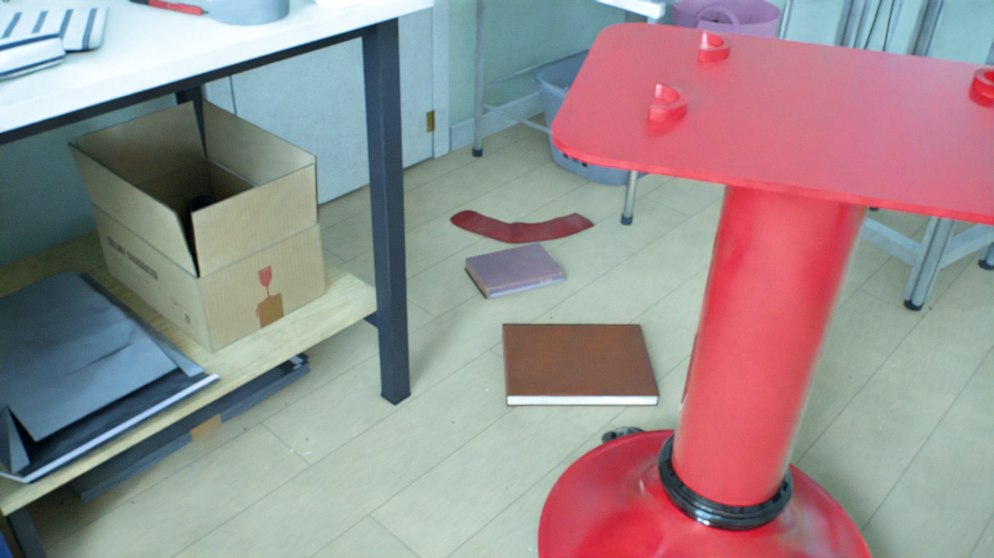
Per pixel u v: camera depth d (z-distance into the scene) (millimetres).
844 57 994
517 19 2494
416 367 1710
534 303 1899
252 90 1910
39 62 915
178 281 1386
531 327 1779
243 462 1489
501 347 1770
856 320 1883
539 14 2558
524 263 1973
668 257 2069
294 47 1134
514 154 2493
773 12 2944
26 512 1188
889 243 1912
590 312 1878
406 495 1441
